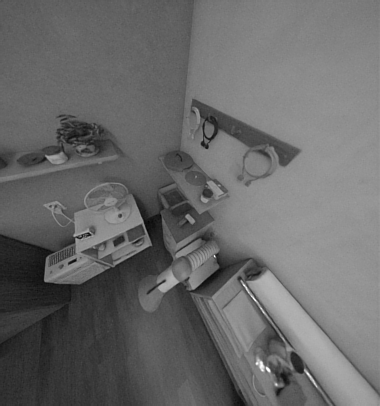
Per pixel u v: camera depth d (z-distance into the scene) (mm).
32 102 504
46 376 878
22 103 493
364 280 386
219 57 536
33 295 851
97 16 447
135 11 483
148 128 837
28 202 760
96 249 1072
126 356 972
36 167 529
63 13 411
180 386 910
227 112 593
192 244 1123
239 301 629
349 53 280
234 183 710
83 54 489
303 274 546
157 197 1489
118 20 477
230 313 592
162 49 600
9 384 843
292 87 376
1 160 497
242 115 536
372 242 346
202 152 866
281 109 416
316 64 324
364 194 329
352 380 418
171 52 626
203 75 638
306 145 394
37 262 973
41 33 415
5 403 799
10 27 382
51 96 519
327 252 443
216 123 611
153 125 841
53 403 816
